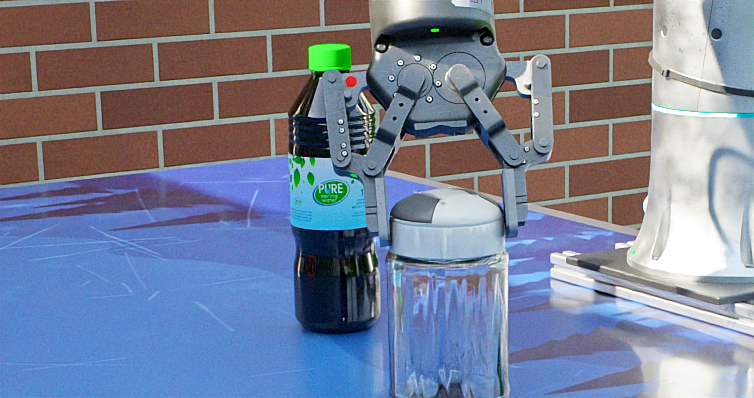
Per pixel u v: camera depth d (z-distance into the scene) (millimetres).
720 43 1369
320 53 1326
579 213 3471
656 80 1422
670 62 1398
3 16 2793
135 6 2904
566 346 1329
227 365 1291
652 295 1441
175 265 1612
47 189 1995
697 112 1389
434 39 1124
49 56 2845
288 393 1222
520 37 3312
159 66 2947
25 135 2851
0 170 2842
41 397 1221
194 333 1380
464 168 3307
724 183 1394
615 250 1516
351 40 3127
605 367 1273
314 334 1372
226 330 1387
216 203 1900
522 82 1131
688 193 1408
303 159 1334
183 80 2975
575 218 1812
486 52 1126
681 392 1212
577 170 3446
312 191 1337
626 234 1717
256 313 1438
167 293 1509
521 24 3308
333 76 1120
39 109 2855
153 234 1747
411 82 1114
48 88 2855
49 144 2876
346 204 1338
